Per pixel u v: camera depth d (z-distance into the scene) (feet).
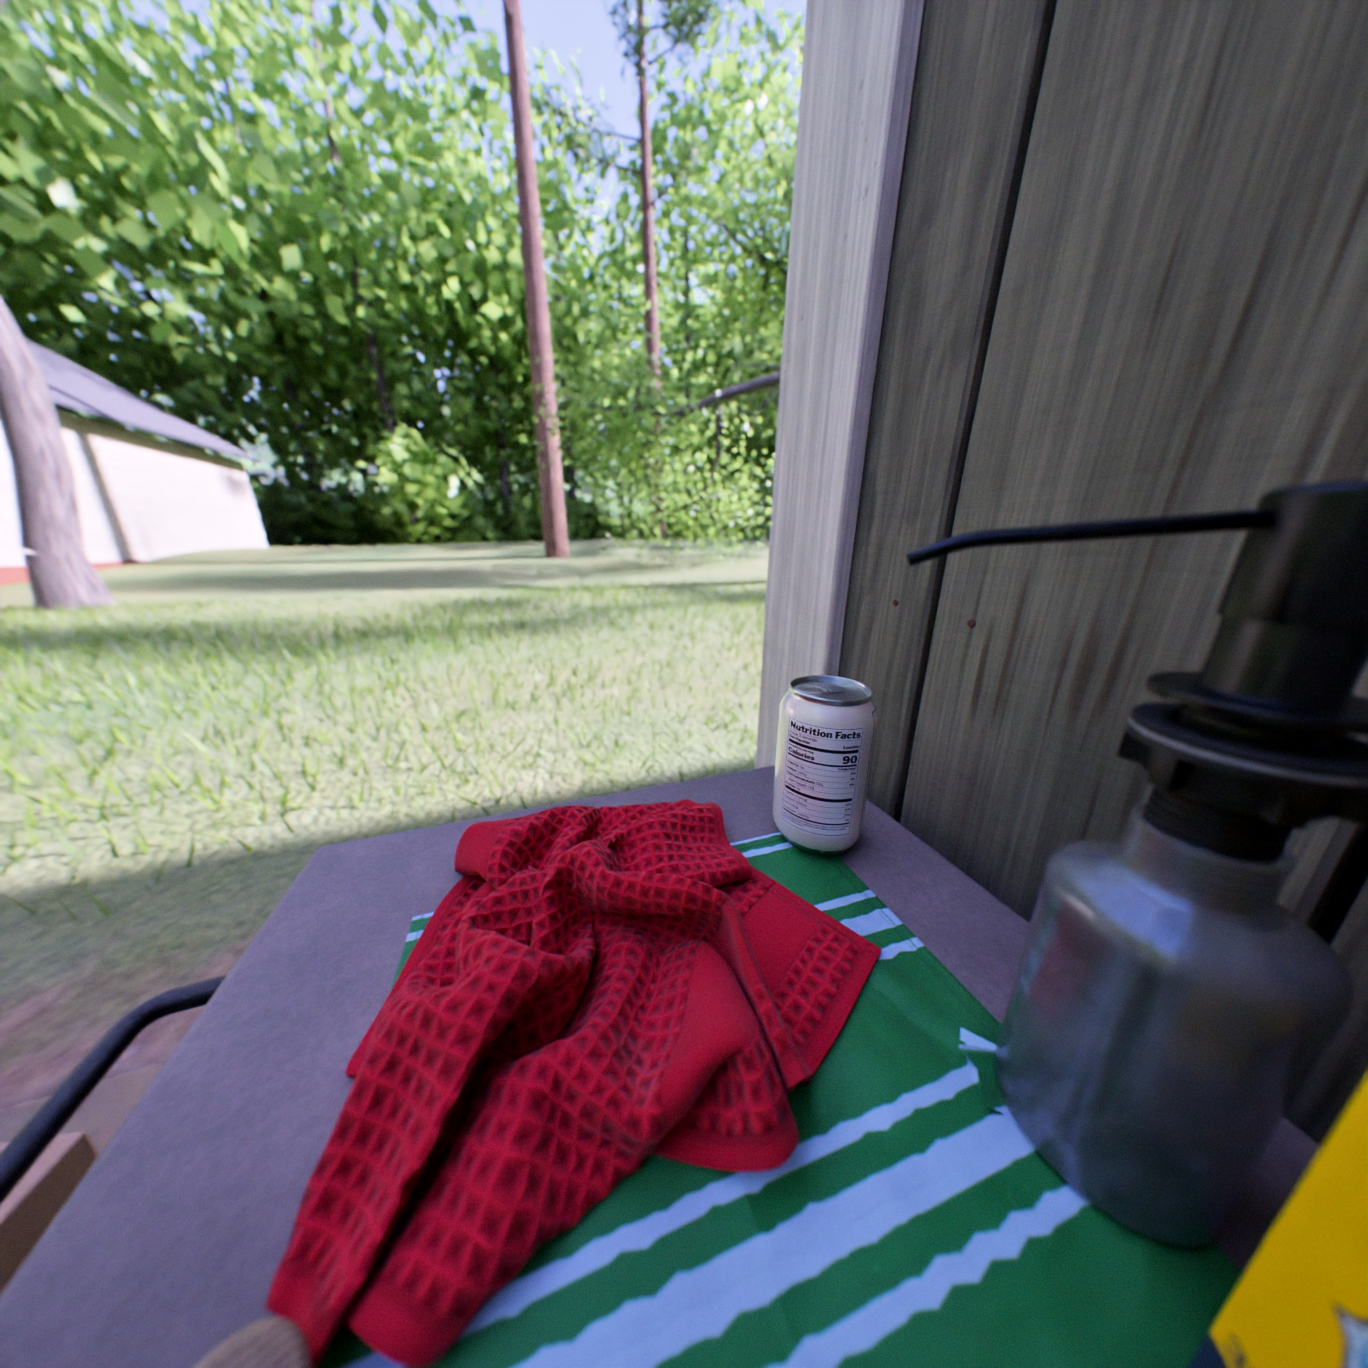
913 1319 0.428
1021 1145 0.545
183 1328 0.433
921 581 1.141
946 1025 0.669
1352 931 0.584
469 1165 0.480
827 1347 0.414
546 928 0.744
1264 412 0.612
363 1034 0.669
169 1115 0.586
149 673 8.603
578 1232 0.479
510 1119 0.501
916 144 1.069
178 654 9.545
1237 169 0.621
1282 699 0.369
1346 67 0.541
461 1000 0.545
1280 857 0.404
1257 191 0.607
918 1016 0.682
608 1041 0.581
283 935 0.837
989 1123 0.563
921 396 1.100
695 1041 0.555
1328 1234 0.281
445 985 0.696
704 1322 0.426
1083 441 0.798
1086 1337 0.421
